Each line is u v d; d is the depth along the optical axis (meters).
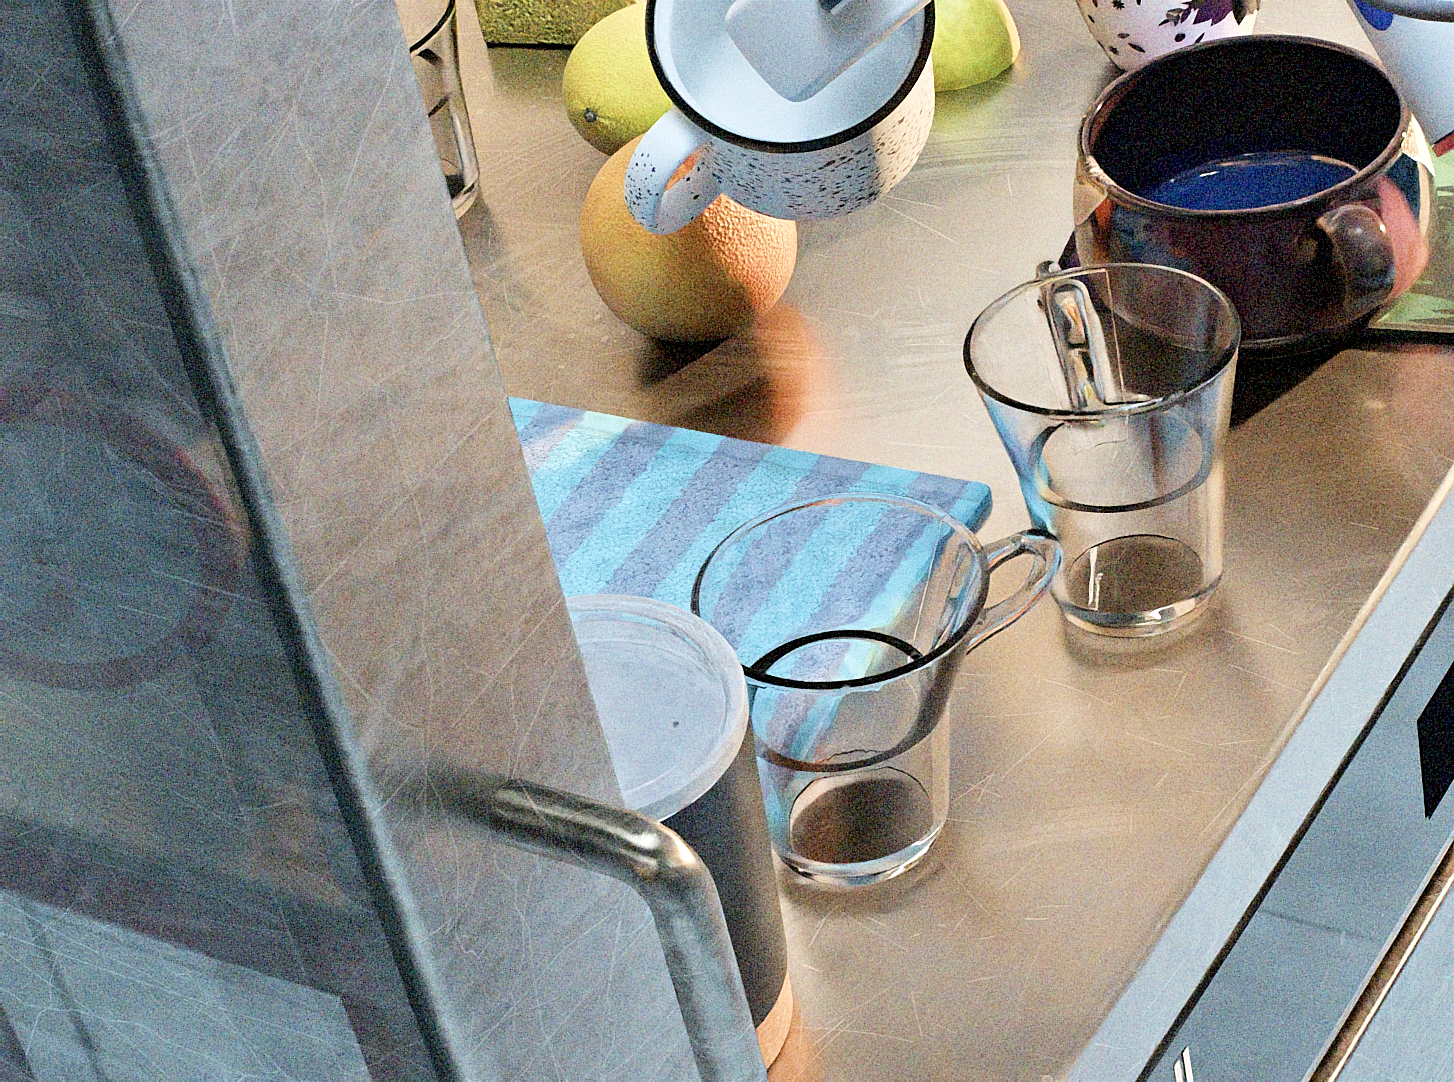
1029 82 1.376
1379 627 1.111
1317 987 1.144
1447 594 1.179
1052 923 1.025
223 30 0.617
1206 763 1.063
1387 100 1.229
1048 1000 1.001
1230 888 1.051
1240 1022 1.094
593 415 1.254
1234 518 1.149
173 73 0.608
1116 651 1.110
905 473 1.194
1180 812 1.049
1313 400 1.188
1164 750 1.071
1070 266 1.270
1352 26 1.364
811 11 1.039
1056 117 1.353
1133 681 1.098
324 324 0.657
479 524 0.711
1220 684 1.089
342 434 0.668
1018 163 1.334
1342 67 1.241
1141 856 1.038
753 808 0.952
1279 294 1.179
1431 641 1.168
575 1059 0.781
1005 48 1.385
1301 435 1.175
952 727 1.098
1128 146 1.266
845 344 1.265
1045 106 1.361
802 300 1.291
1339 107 1.258
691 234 1.237
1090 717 1.089
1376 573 1.114
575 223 1.361
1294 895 1.110
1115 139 1.258
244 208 0.631
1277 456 1.169
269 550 0.662
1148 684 1.096
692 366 1.273
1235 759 1.062
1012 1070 0.983
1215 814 1.046
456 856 0.727
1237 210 1.168
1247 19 1.339
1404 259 1.192
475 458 0.705
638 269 1.245
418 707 0.706
